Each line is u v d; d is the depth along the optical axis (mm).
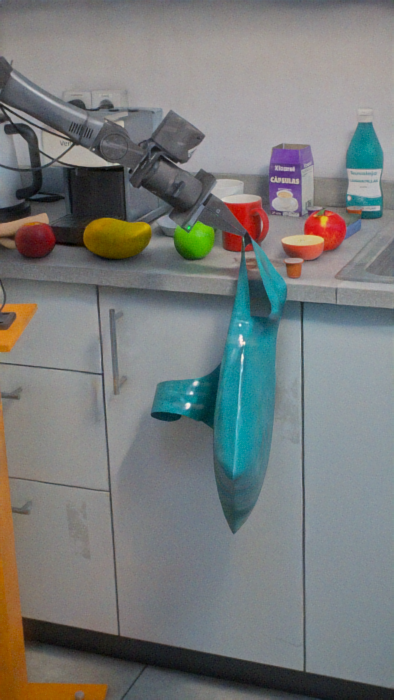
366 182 2516
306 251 2221
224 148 2740
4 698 2282
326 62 2594
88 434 2404
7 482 2235
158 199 2590
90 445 2411
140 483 2394
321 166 2669
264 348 2128
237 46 2656
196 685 2532
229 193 2579
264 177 2700
